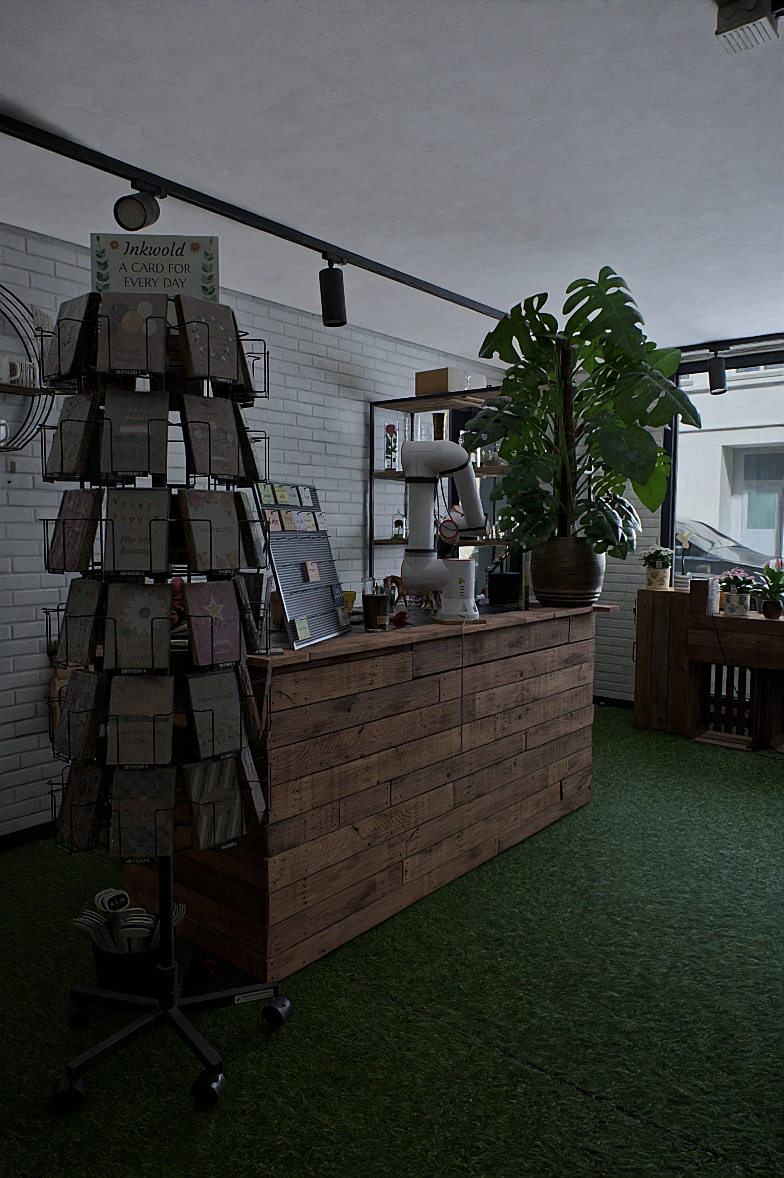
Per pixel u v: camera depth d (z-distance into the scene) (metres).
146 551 1.611
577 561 3.377
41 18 1.763
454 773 2.790
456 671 2.766
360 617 3.027
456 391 4.159
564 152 2.379
